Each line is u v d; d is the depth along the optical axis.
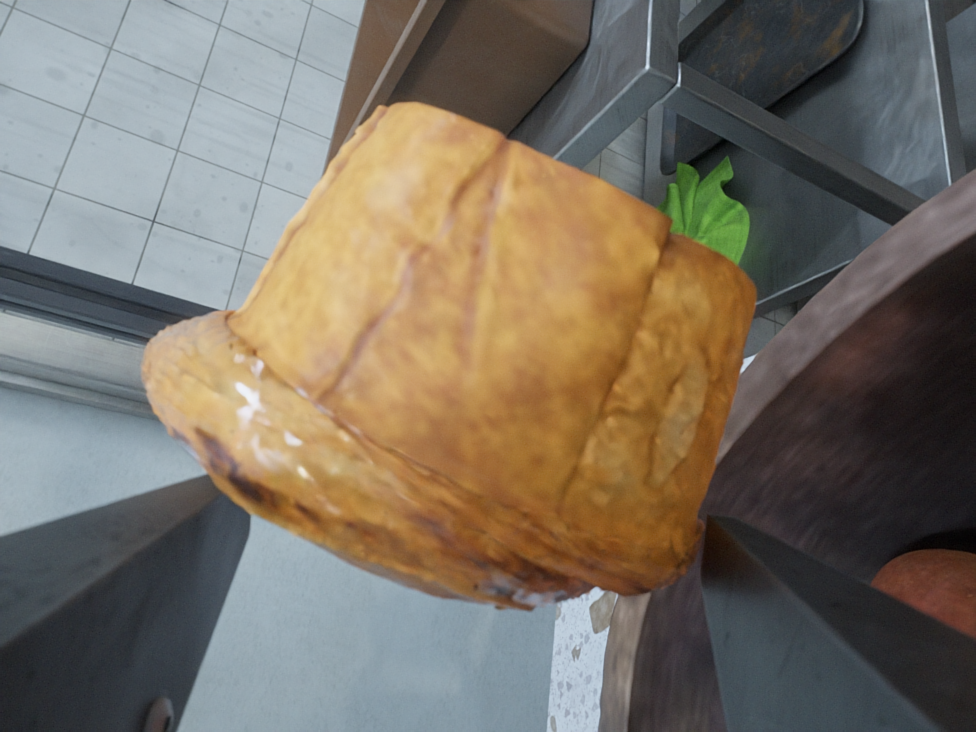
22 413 0.770
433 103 0.711
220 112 0.905
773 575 0.095
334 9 1.031
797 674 0.086
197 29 0.921
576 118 0.621
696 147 1.099
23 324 0.731
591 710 0.509
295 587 0.851
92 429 0.797
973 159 1.091
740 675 0.102
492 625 0.954
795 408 0.221
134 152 0.840
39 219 0.773
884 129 0.795
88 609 0.072
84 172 0.808
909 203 0.657
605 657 0.255
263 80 0.946
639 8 0.571
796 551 0.107
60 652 0.067
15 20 0.818
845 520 0.250
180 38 0.907
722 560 0.114
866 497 0.245
